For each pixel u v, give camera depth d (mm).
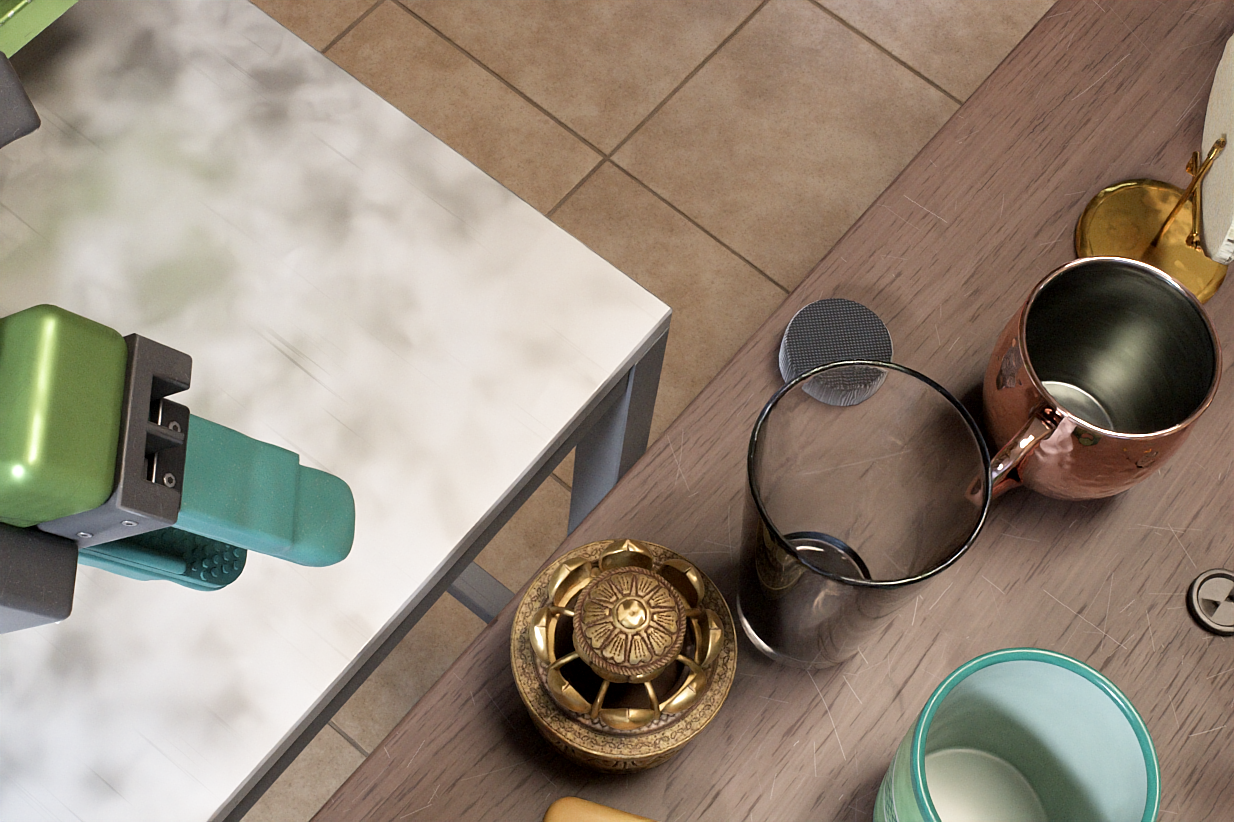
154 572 544
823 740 742
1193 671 766
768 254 1747
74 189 834
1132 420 807
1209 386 722
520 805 721
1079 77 900
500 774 726
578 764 726
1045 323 797
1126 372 805
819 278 838
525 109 1800
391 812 716
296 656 744
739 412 805
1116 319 790
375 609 756
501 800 721
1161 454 730
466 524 775
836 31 1872
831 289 836
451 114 1791
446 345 812
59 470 436
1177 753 750
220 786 719
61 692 731
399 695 1529
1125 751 651
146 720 728
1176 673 766
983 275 845
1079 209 866
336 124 860
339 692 761
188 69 868
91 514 455
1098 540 790
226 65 870
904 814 650
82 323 453
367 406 796
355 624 752
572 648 717
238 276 820
